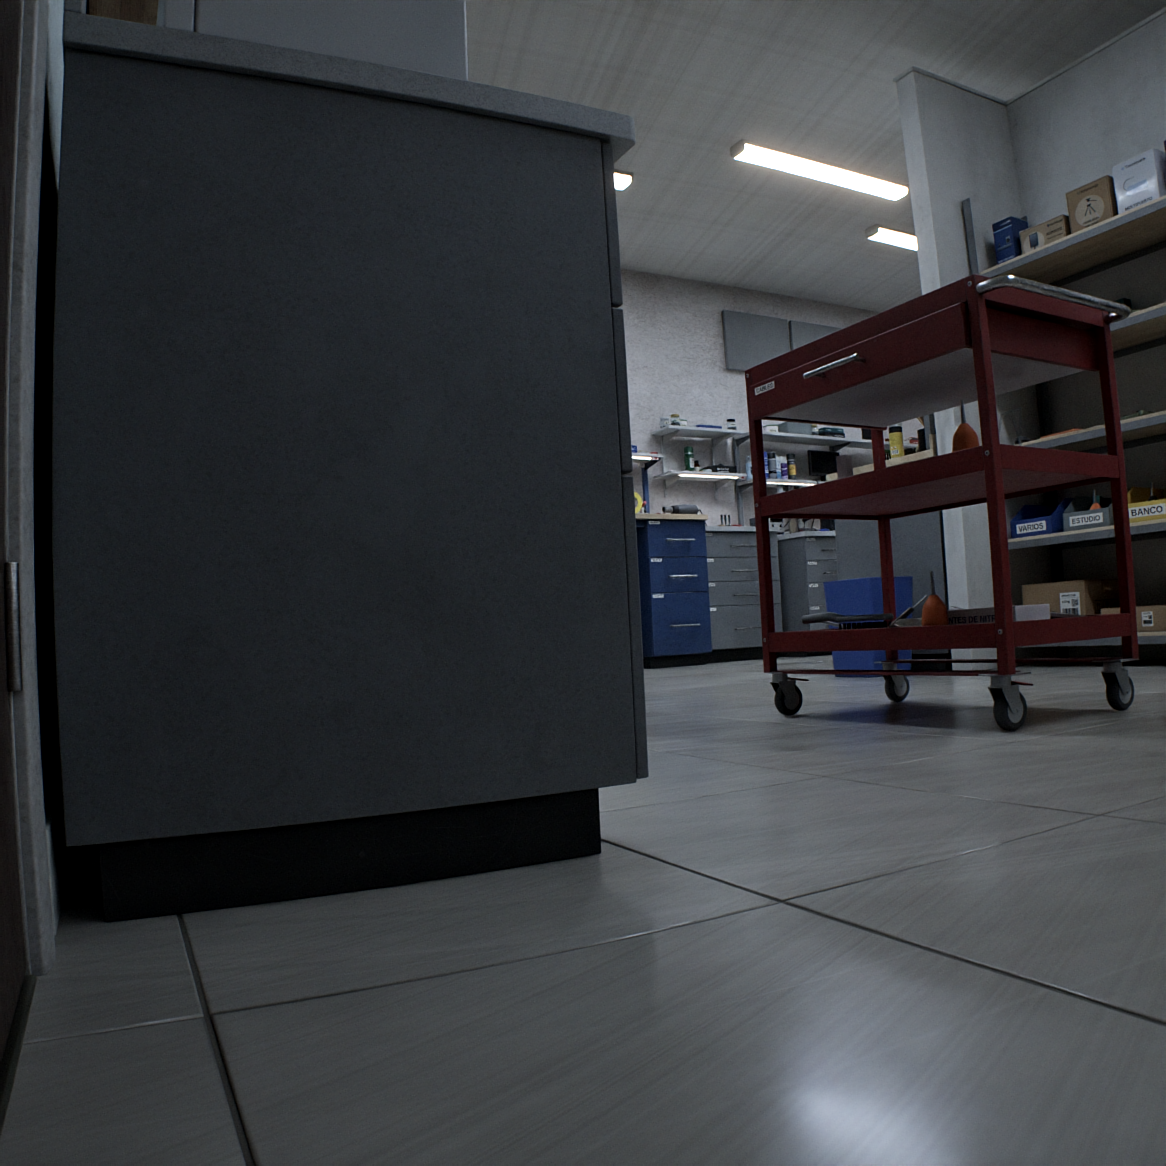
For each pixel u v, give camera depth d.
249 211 0.836
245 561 0.819
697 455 6.579
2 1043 0.472
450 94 0.922
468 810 0.906
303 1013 0.560
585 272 0.989
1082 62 3.525
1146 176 3.027
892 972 0.577
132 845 0.770
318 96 0.871
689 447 6.413
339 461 0.862
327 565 0.852
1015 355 1.785
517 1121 0.420
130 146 0.791
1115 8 3.544
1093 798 1.043
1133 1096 0.391
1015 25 3.667
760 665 5.188
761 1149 0.382
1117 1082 0.405
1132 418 3.045
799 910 0.728
